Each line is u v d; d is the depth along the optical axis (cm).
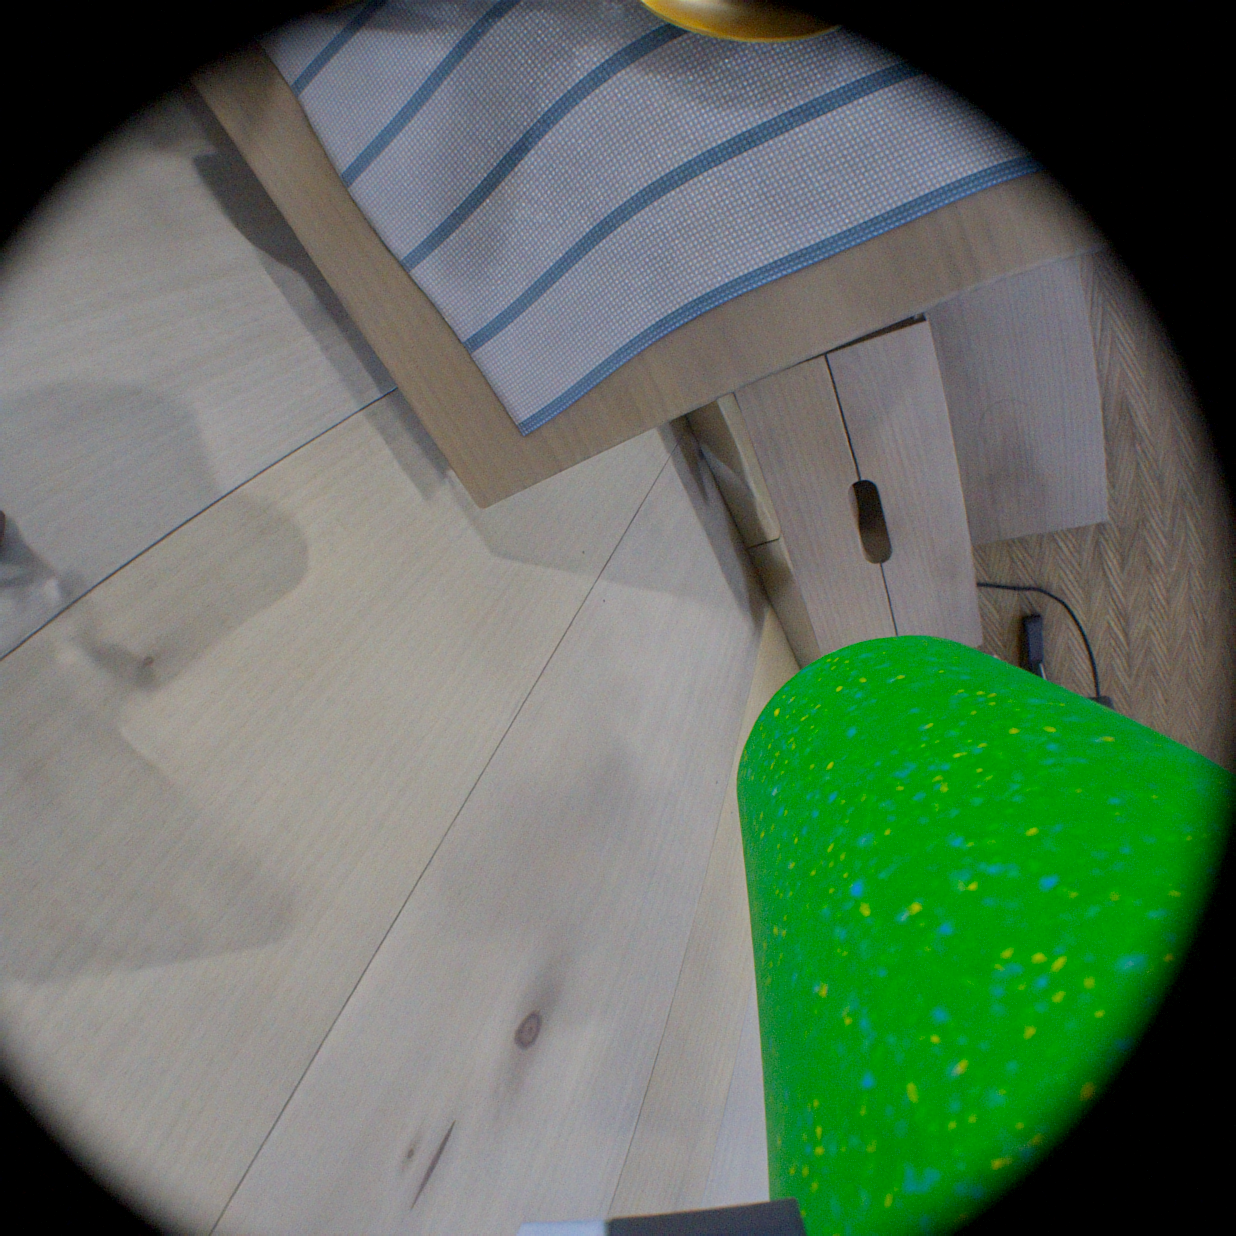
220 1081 25.7
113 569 26.6
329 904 32.1
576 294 27.4
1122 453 86.9
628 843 55.5
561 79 21.6
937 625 72.1
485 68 22.1
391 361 33.5
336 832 33.3
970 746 5.7
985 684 6.7
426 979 36.0
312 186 28.1
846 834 5.9
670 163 22.4
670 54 19.7
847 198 20.9
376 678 37.3
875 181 20.2
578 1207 41.7
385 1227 30.0
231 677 30.3
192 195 32.0
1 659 22.4
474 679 43.9
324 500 36.6
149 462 28.6
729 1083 62.7
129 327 28.5
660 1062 53.3
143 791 26.0
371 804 35.4
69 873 23.0
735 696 81.9
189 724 28.2
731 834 73.2
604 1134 45.5
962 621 70.4
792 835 6.8
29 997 20.6
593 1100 45.4
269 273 35.8
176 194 31.2
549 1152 40.7
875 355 56.2
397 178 26.5
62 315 25.7
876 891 5.1
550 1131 41.2
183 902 26.4
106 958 23.4
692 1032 58.5
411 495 42.4
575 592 56.2
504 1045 39.6
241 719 30.3
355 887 33.6
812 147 20.2
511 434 33.7
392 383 42.8
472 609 45.1
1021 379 69.7
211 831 28.1
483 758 43.2
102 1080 21.9
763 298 24.7
